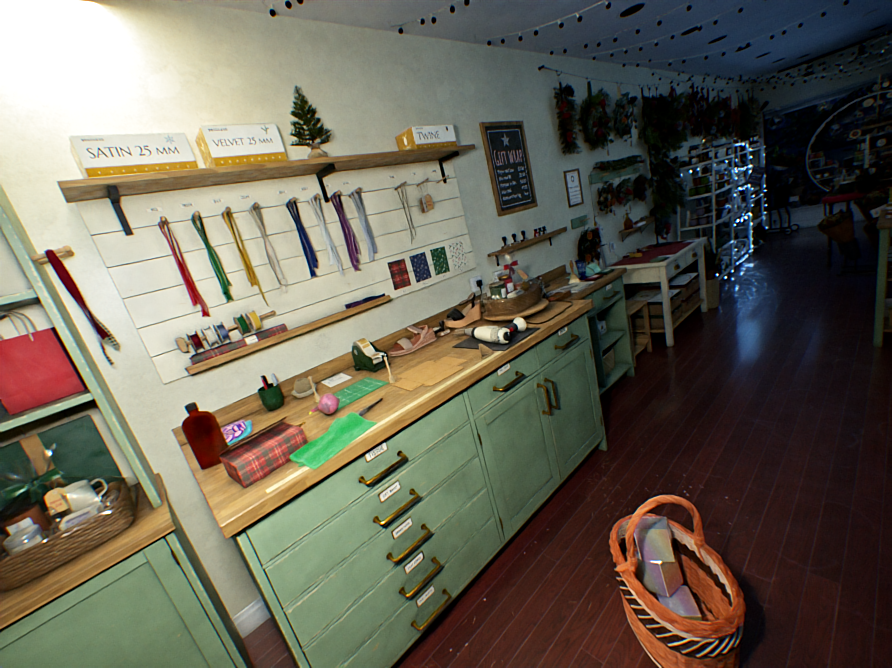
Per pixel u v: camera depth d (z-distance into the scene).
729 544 1.513
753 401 2.326
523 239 2.658
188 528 1.513
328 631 1.146
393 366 1.747
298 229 1.672
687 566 1.347
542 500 1.837
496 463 1.616
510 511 1.692
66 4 1.229
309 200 1.706
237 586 1.640
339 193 1.720
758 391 2.408
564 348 1.896
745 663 1.151
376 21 1.869
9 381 1.045
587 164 3.279
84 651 1.016
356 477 1.182
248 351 1.509
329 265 1.768
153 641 1.113
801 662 1.121
